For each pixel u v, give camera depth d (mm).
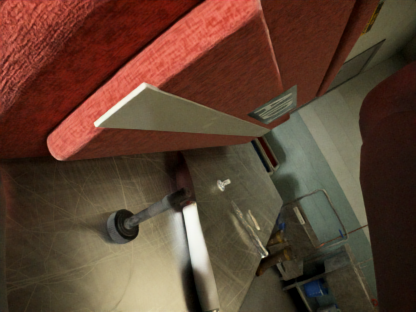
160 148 142
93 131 79
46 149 96
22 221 84
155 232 148
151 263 132
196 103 100
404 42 2499
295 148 3404
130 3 52
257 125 259
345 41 171
